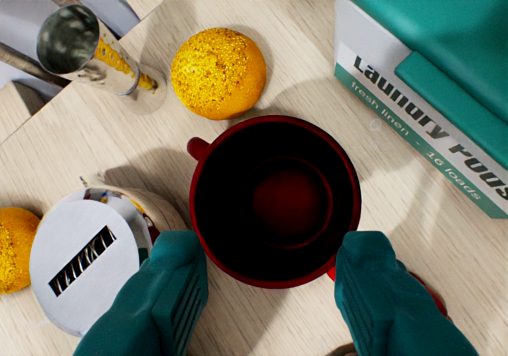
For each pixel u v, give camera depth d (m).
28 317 0.271
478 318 0.204
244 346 0.232
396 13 0.124
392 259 0.101
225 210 0.213
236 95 0.228
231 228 0.211
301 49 0.249
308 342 0.223
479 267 0.207
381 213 0.223
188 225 0.251
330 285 0.225
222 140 0.169
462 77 0.118
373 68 0.175
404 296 0.088
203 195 0.176
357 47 0.171
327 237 0.200
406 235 0.218
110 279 0.186
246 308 0.234
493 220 0.209
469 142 0.153
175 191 0.256
